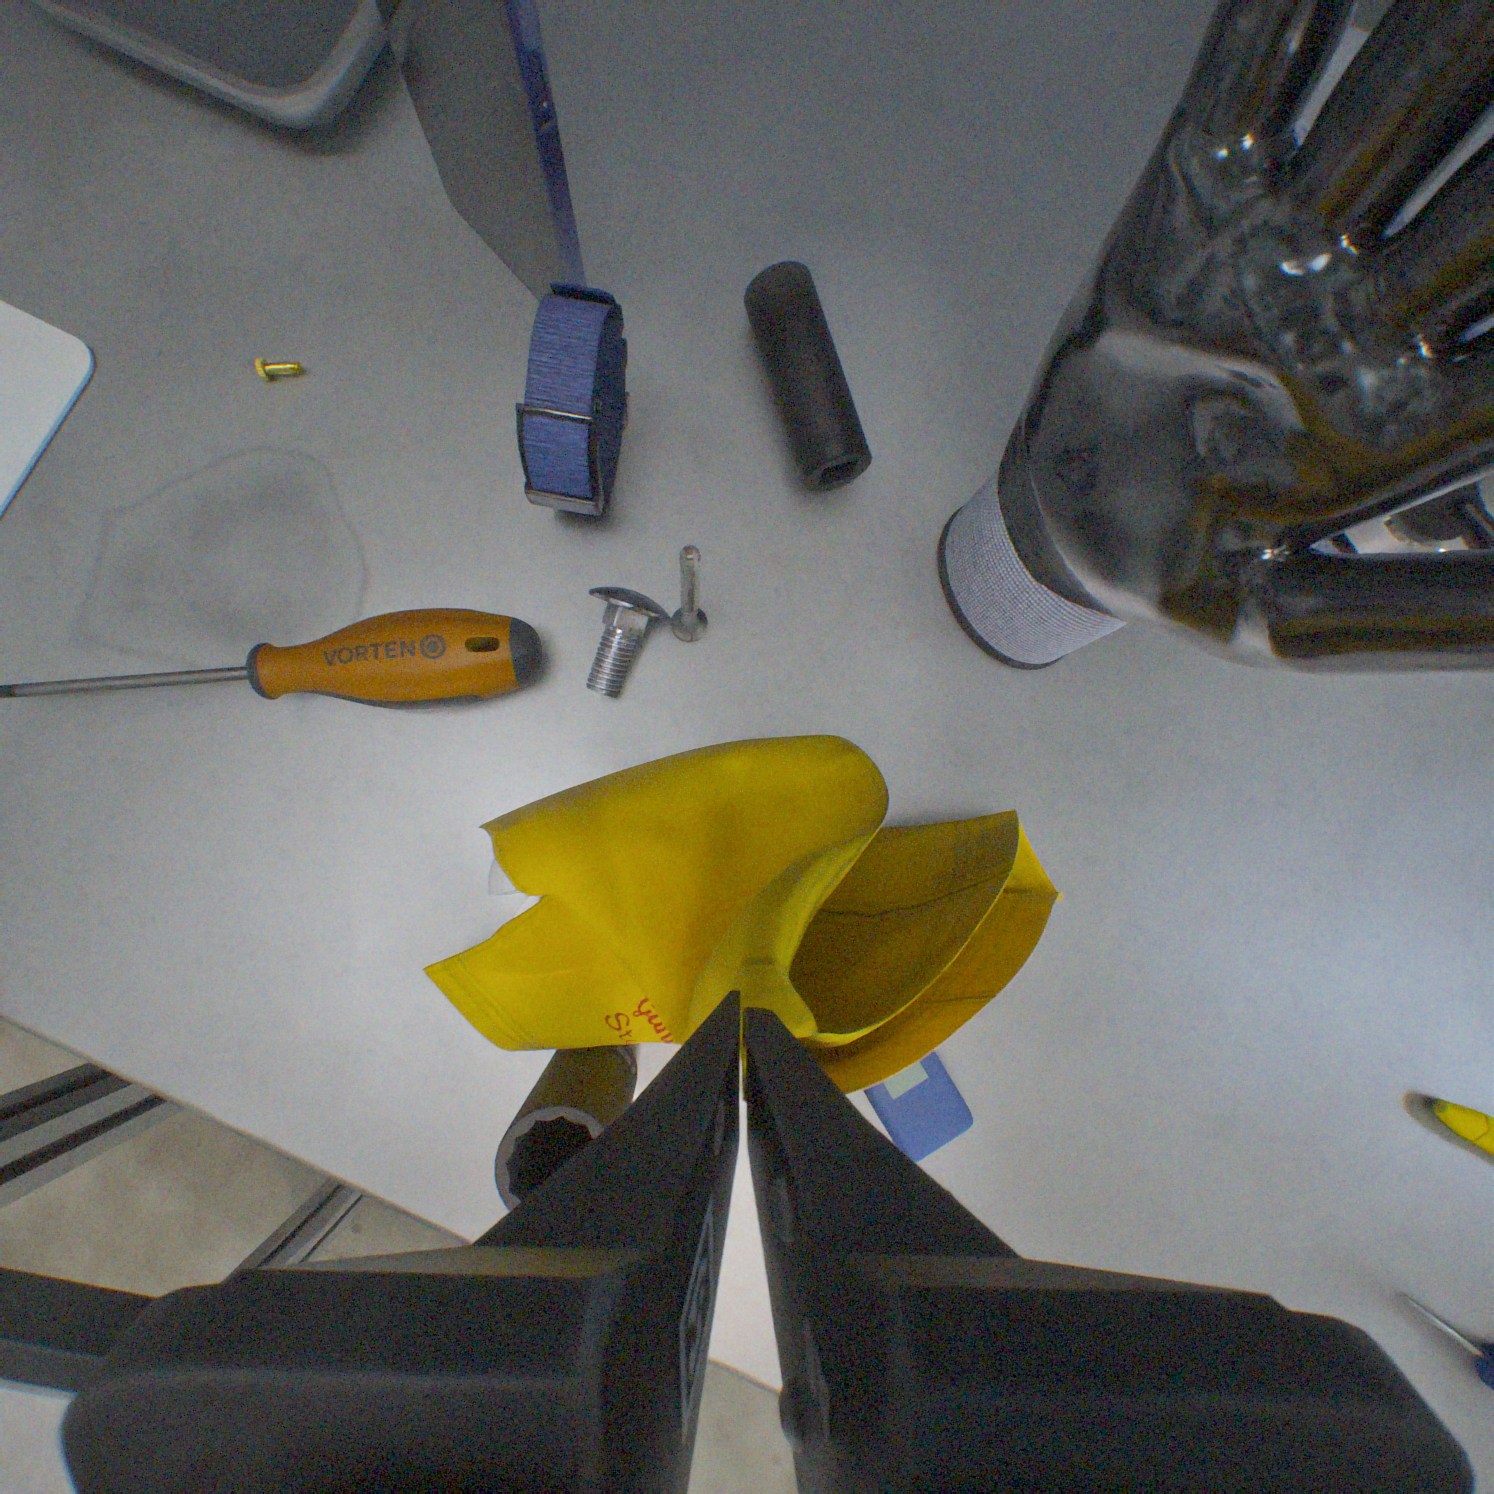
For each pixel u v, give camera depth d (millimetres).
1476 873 284
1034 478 216
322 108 280
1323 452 141
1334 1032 275
